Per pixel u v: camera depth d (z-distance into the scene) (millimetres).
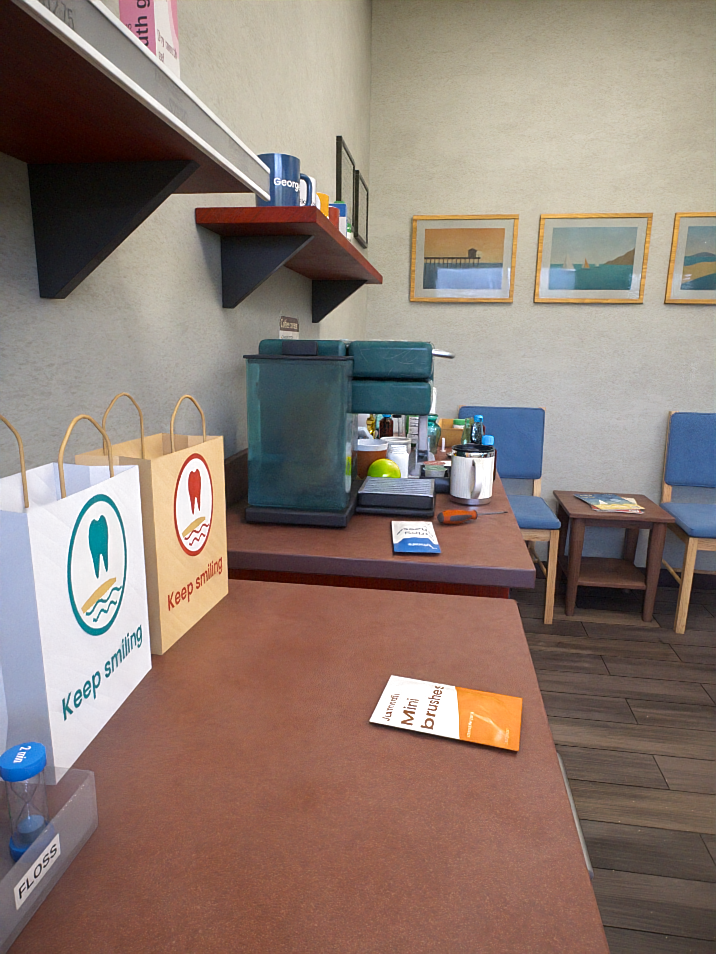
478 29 2727
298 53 1555
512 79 2751
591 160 2776
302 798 420
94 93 418
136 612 546
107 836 385
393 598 754
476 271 2936
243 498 1224
